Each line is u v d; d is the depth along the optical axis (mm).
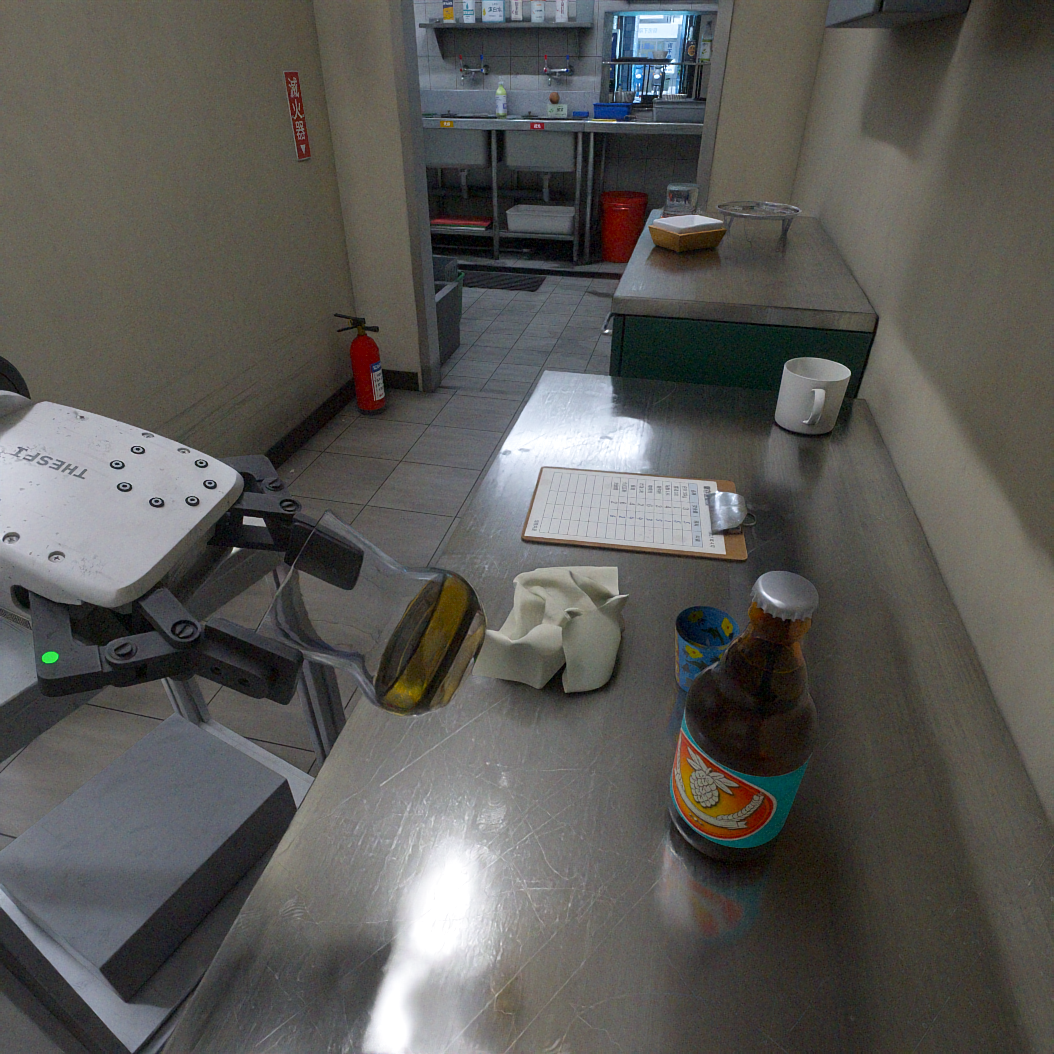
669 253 1320
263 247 2119
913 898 411
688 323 1078
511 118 4586
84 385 1541
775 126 2106
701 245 1336
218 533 335
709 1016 360
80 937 859
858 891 415
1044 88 598
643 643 592
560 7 4349
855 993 369
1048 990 370
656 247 1362
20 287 1360
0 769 1353
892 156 1061
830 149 1603
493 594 645
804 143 2047
